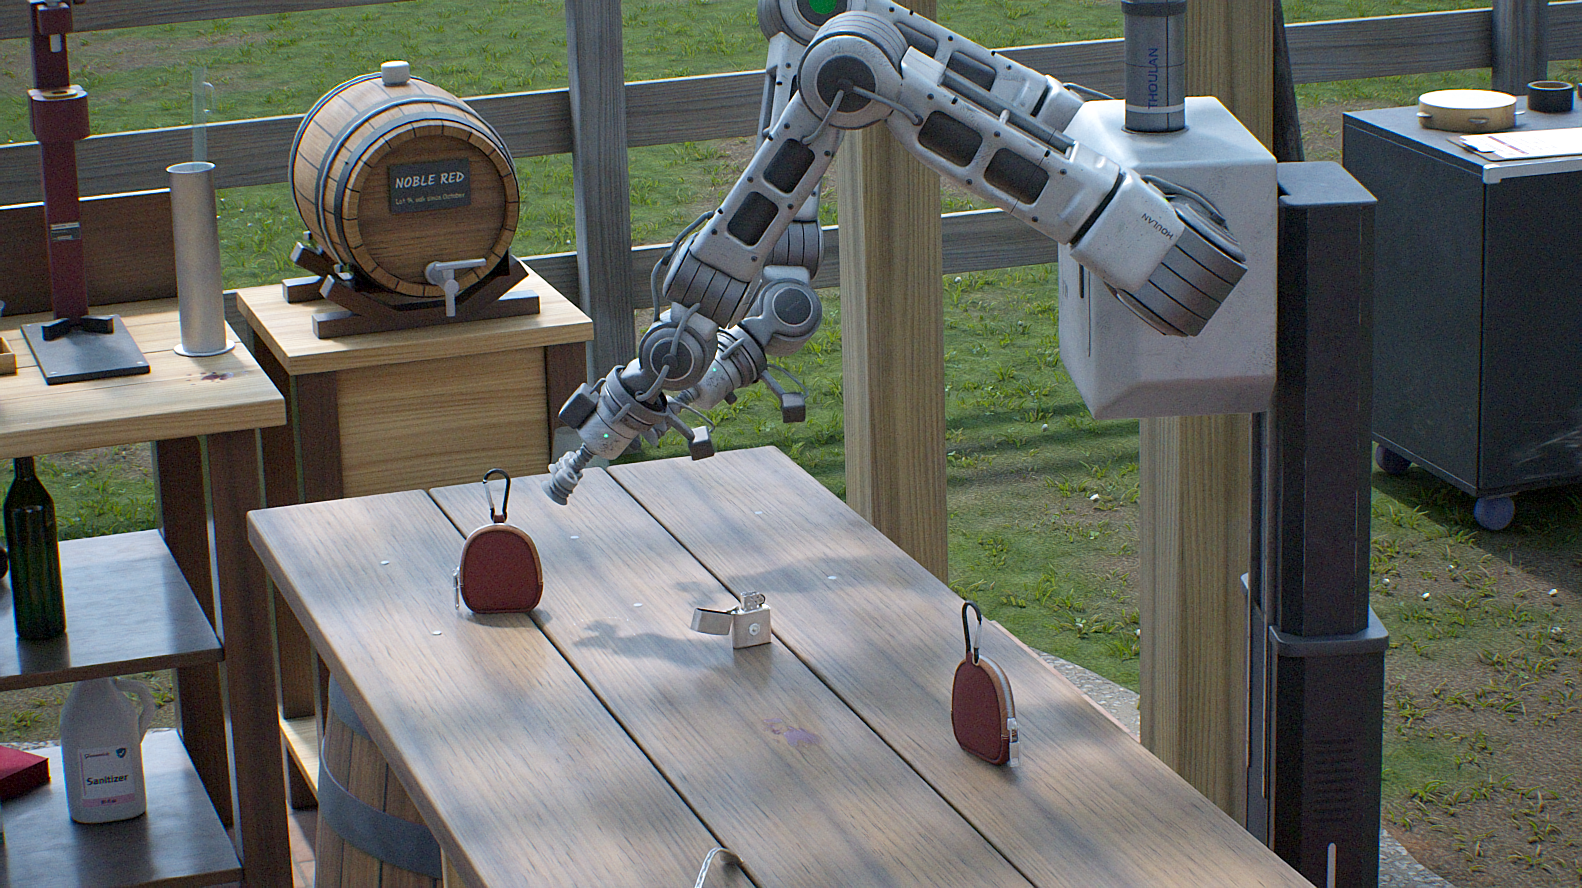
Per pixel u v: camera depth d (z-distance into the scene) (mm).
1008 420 7635
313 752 5394
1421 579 6517
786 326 3568
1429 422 6808
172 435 4720
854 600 3474
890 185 5804
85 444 4683
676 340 3319
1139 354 3363
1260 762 3661
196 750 5468
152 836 5086
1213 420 4695
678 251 3321
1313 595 3518
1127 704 5932
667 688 3250
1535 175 6492
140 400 4770
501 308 5162
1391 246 6868
